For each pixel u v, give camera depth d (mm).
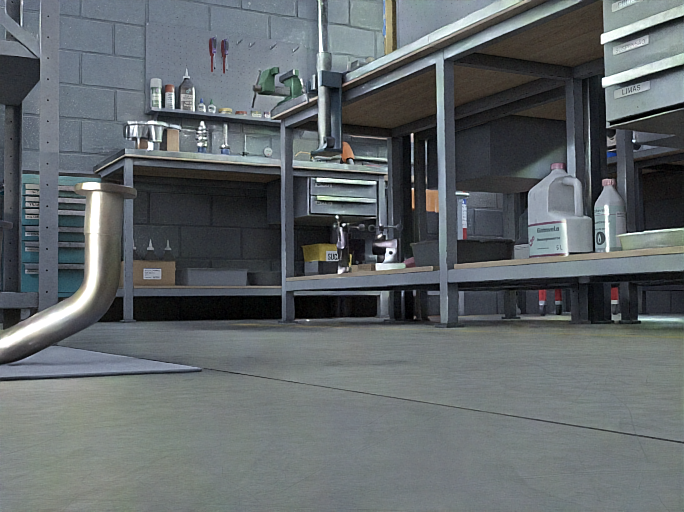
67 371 921
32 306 1694
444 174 2797
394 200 4075
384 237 3909
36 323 1020
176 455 409
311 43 6090
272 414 562
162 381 829
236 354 1300
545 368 941
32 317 1030
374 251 3914
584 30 2664
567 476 348
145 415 565
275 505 303
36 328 1018
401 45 4114
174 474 362
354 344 1600
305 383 790
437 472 360
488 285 3452
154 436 471
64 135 5286
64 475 363
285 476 355
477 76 3182
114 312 5372
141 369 938
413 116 3838
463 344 1548
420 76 3172
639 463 375
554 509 292
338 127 3299
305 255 5702
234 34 5806
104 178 5266
